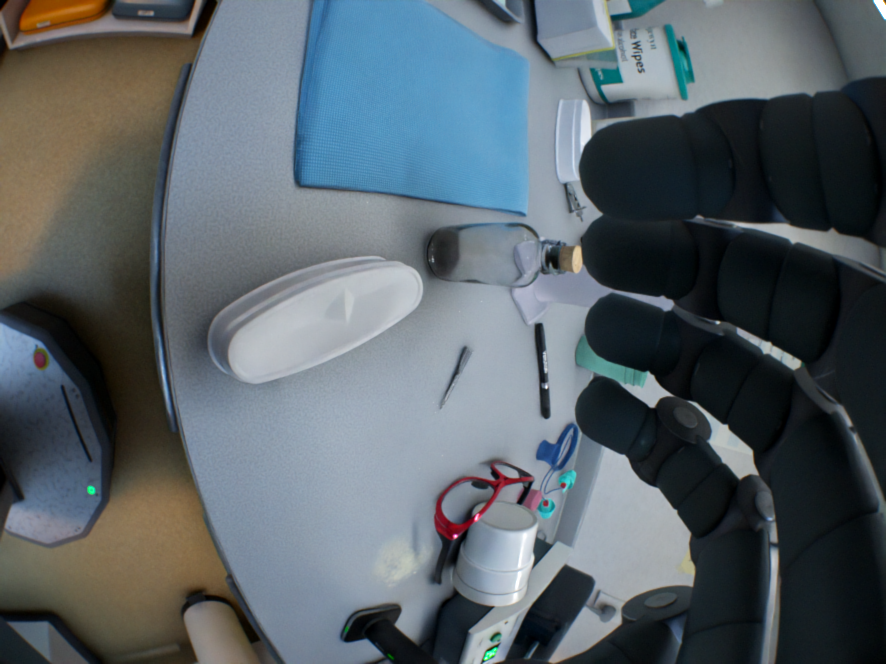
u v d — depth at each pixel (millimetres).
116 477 589
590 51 256
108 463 435
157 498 698
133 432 644
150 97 485
